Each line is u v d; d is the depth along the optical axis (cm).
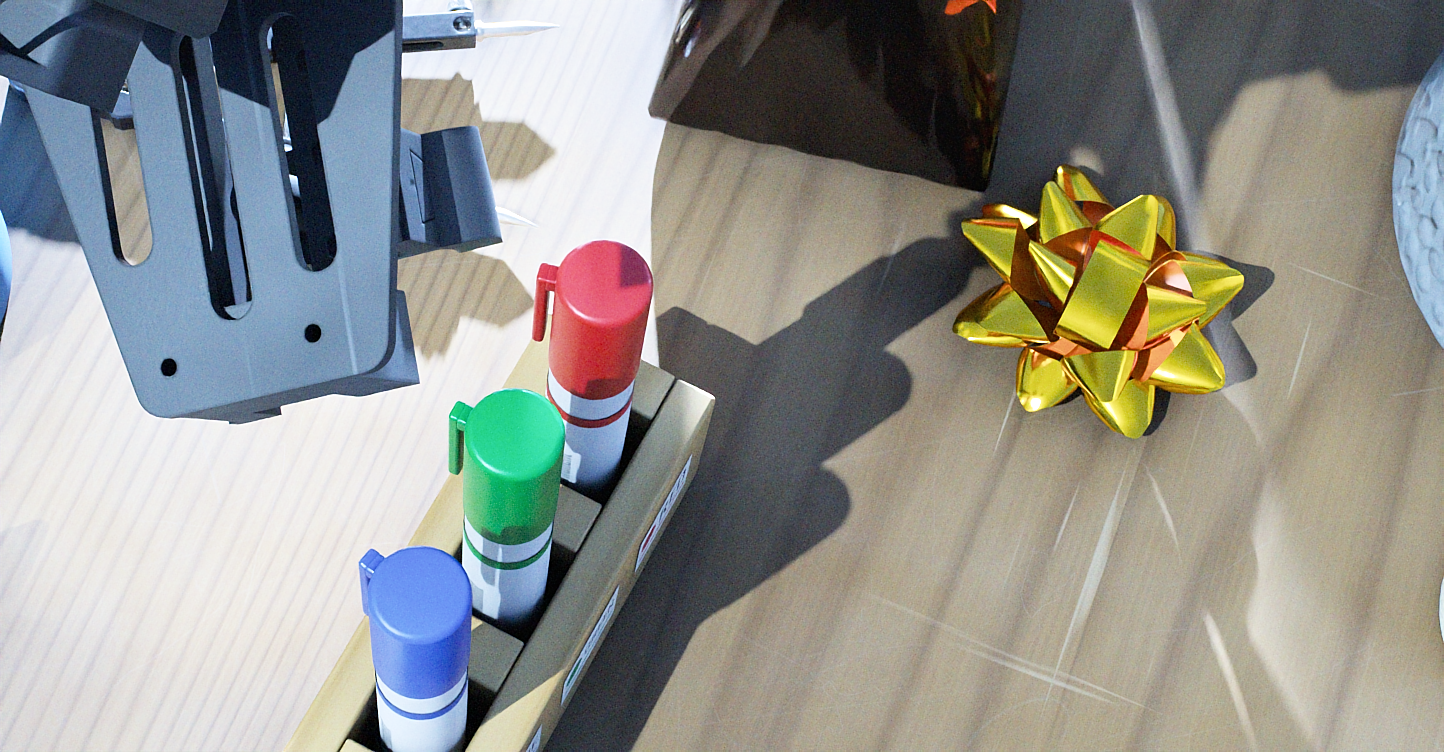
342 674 60.5
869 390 71.0
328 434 68.7
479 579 59.7
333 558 67.3
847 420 70.5
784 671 67.3
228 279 38.5
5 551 66.5
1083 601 69.0
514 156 72.8
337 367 36.2
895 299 72.2
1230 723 68.0
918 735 67.0
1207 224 74.3
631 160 73.2
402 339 38.1
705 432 66.0
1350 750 68.1
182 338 37.0
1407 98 76.8
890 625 68.2
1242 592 69.6
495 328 70.5
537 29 73.7
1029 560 69.4
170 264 37.1
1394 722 68.5
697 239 72.3
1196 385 69.1
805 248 72.6
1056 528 69.8
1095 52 76.3
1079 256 72.2
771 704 66.9
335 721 60.0
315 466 68.3
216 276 38.5
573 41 74.6
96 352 69.0
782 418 70.3
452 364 70.0
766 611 68.0
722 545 68.6
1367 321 73.5
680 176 73.1
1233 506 70.7
